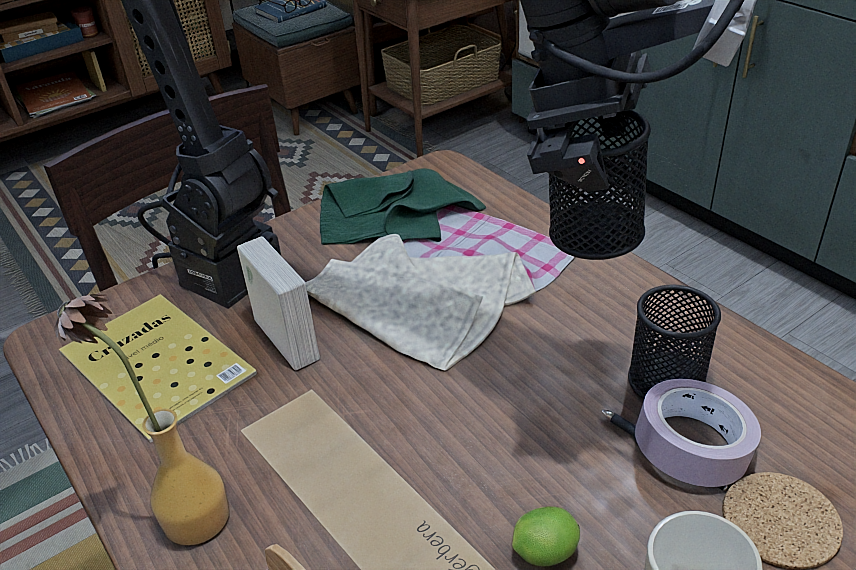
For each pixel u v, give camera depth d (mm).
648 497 762
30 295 2293
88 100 2839
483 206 1158
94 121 3139
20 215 2626
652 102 2289
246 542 747
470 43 2912
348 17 2832
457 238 1097
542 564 692
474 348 928
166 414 695
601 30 580
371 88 2840
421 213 1132
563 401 862
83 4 2880
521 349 927
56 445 851
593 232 691
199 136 898
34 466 1806
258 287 909
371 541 740
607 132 686
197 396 888
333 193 1184
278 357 938
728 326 939
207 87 3328
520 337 943
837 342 1983
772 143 2032
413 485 787
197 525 727
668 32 561
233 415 871
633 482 776
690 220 2416
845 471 773
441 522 752
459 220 1133
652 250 2311
